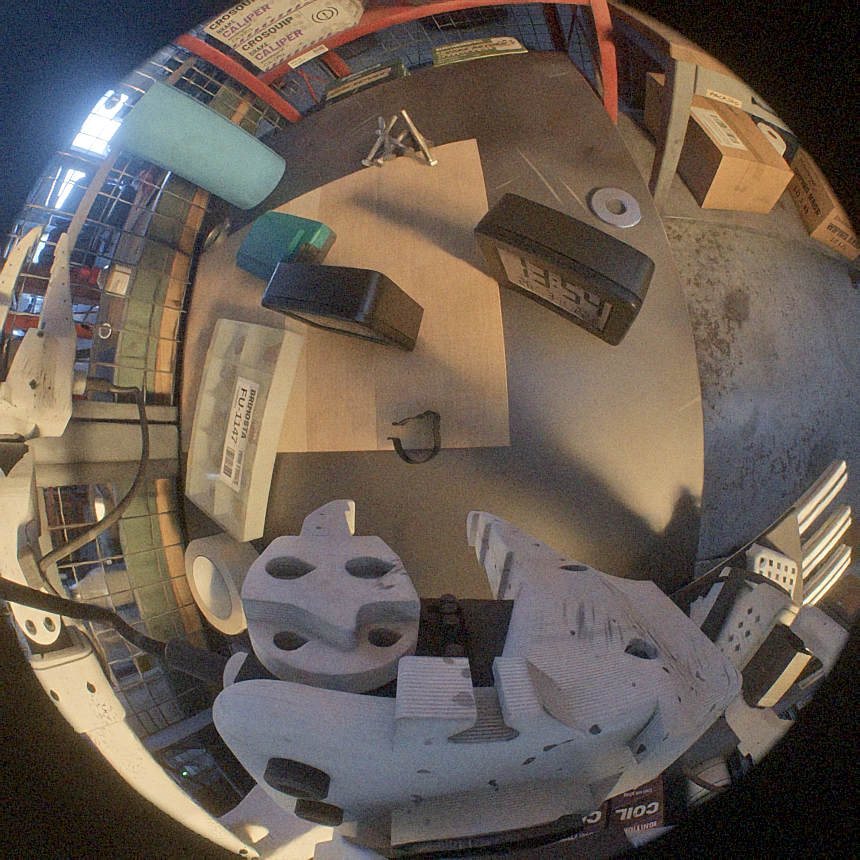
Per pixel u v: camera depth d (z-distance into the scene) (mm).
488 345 251
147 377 413
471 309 255
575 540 230
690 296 899
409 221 275
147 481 372
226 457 302
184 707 310
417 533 272
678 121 354
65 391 74
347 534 80
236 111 454
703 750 190
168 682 337
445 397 261
